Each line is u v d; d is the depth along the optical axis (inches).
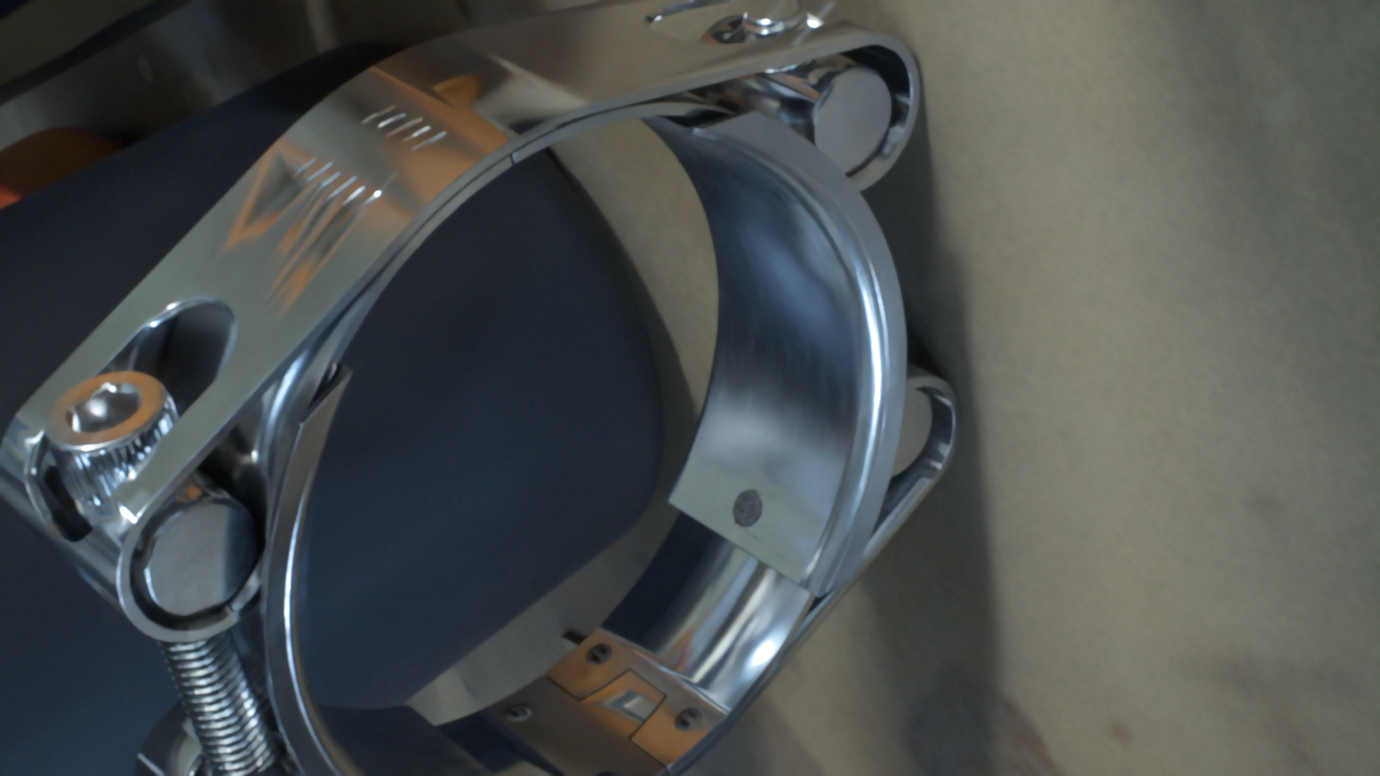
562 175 10.90
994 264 8.86
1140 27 7.59
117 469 7.25
